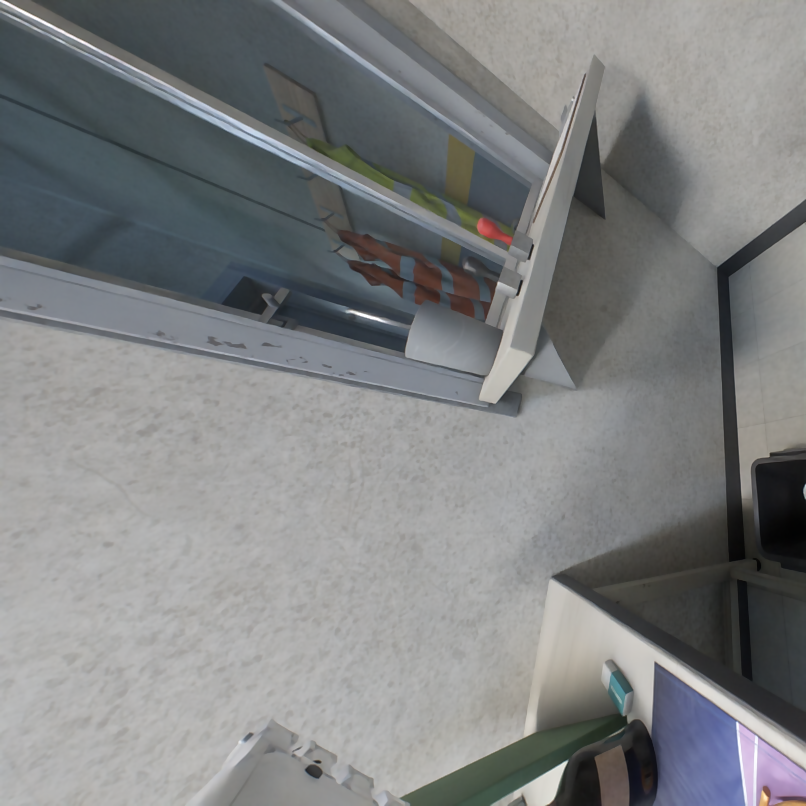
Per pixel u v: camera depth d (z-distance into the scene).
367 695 0.403
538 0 0.706
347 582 0.417
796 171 1.053
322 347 0.452
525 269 0.516
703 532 0.934
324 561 0.408
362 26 0.624
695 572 0.784
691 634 0.801
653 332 1.020
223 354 0.390
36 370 0.311
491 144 0.825
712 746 0.242
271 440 0.403
